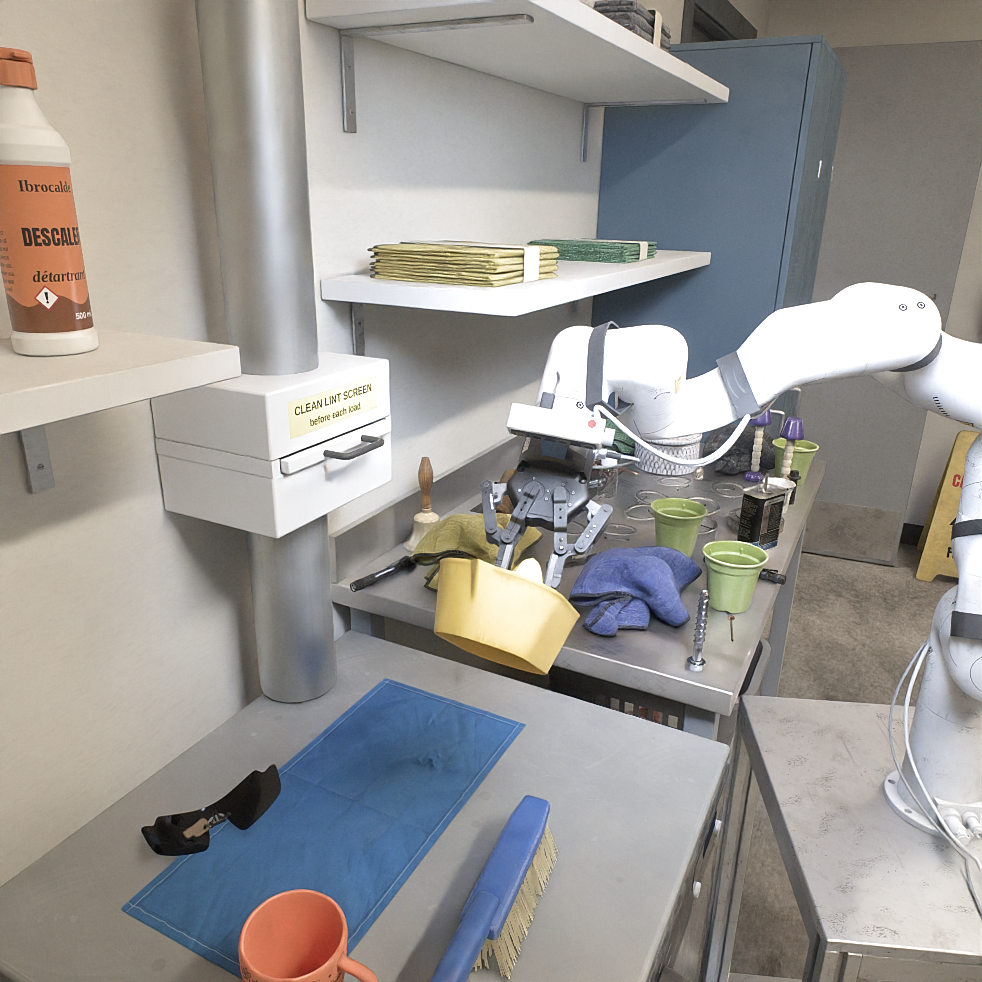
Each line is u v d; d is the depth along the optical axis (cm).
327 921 64.1
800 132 174.5
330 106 106.8
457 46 115.4
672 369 80.5
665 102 172.2
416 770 91.8
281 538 95.5
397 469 137.4
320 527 98.3
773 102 174.9
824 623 298.8
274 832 82.5
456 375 150.1
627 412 87.3
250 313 86.5
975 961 84.9
